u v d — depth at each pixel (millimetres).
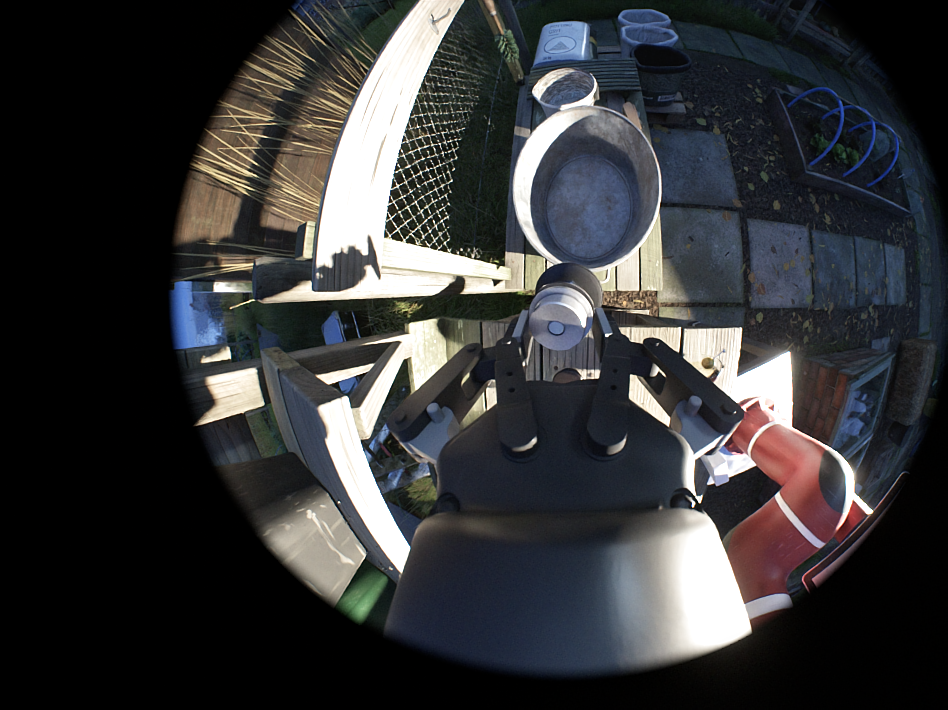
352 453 74
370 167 195
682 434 58
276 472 53
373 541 63
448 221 1336
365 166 187
